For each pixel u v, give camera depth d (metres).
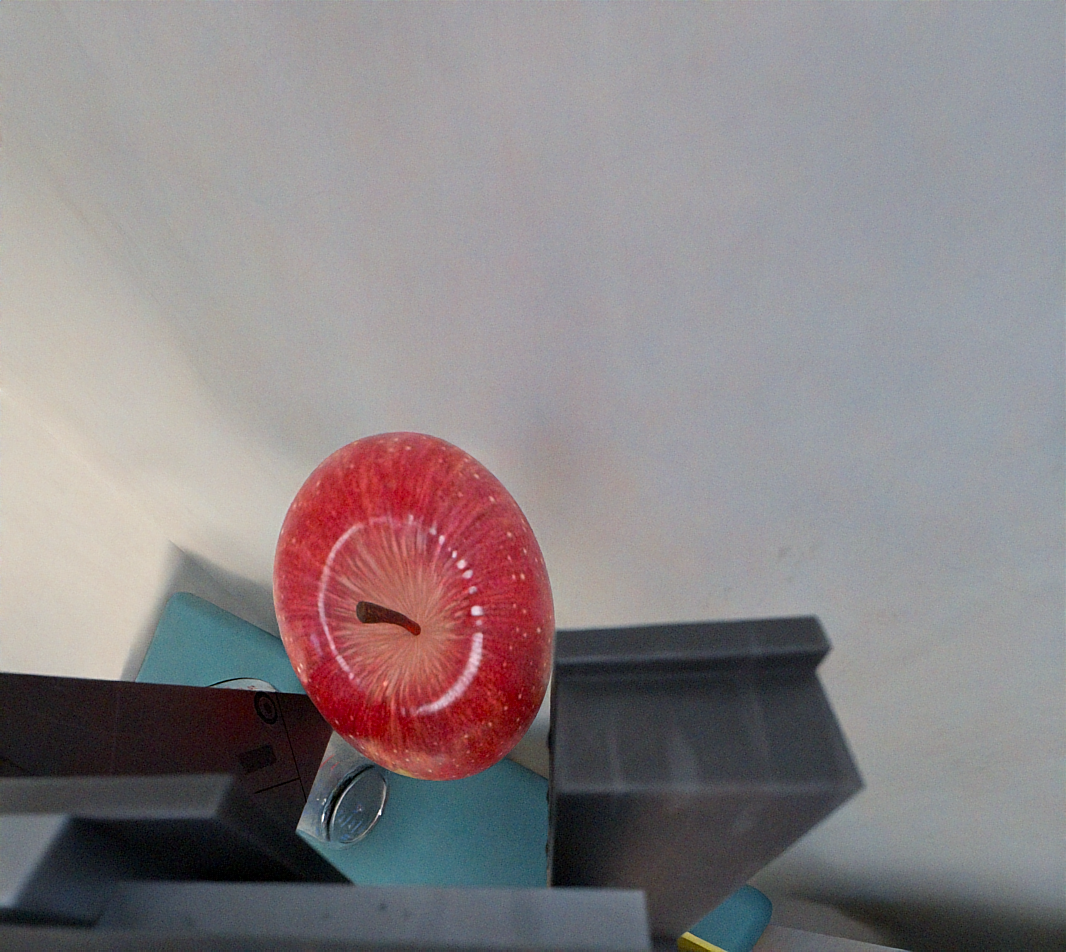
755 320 0.071
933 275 0.058
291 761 0.109
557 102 0.061
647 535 0.119
